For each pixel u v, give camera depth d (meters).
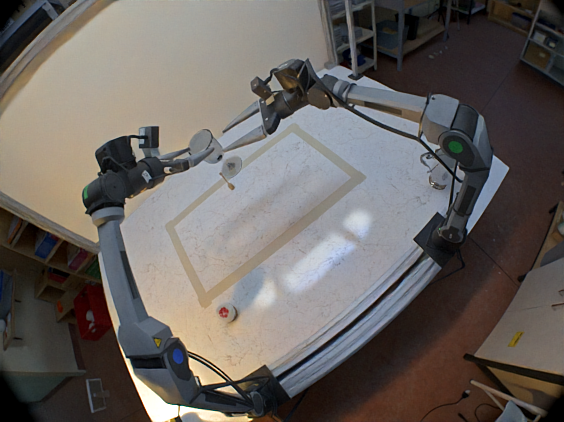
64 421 1.097
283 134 0.999
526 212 1.130
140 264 0.878
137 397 1.189
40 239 1.110
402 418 0.846
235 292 0.730
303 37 0.965
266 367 0.556
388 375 0.998
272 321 0.660
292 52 0.997
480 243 1.170
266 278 0.729
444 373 0.903
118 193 0.304
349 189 0.801
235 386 0.390
